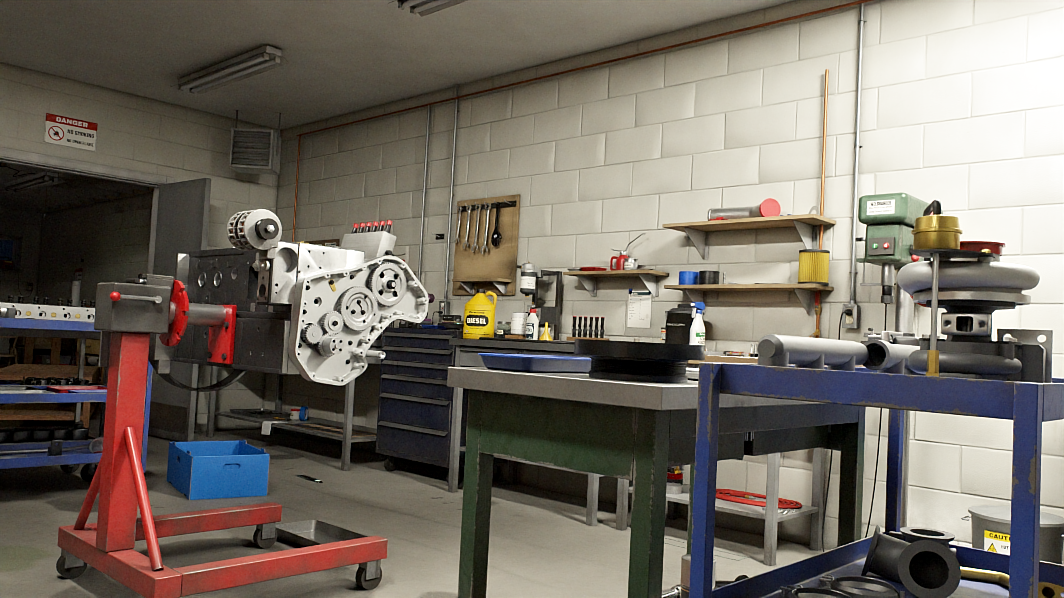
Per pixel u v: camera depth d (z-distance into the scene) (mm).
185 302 2777
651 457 1340
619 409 1389
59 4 4868
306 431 5924
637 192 4892
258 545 3475
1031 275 1159
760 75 4402
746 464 4309
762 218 4071
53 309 4603
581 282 4975
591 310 5065
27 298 11890
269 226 2539
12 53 5828
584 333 4928
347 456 5535
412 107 6326
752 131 4411
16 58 5938
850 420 1889
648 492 1339
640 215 4866
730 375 1262
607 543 3878
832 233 4081
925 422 3729
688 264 4628
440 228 6067
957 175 3710
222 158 7274
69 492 4394
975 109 3677
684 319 4316
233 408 7362
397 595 2947
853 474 1922
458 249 5891
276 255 2744
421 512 4347
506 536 3914
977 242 1196
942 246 1133
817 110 4173
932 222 1141
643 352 1385
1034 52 3536
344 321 2847
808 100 4210
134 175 6726
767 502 3648
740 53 4492
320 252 2817
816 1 4216
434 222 6117
